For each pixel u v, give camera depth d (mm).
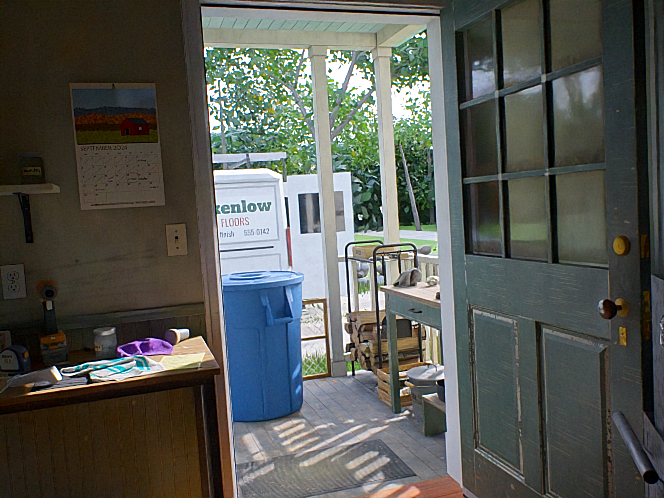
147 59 2148
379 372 3970
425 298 3156
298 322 3898
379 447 3214
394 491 2729
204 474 2211
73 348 2118
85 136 2089
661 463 1316
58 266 2092
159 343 2005
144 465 2214
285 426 3628
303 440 3393
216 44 4244
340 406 3926
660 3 1628
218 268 2263
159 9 2152
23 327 2055
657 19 1641
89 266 2123
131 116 2133
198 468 2278
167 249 2202
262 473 2986
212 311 2248
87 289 2125
